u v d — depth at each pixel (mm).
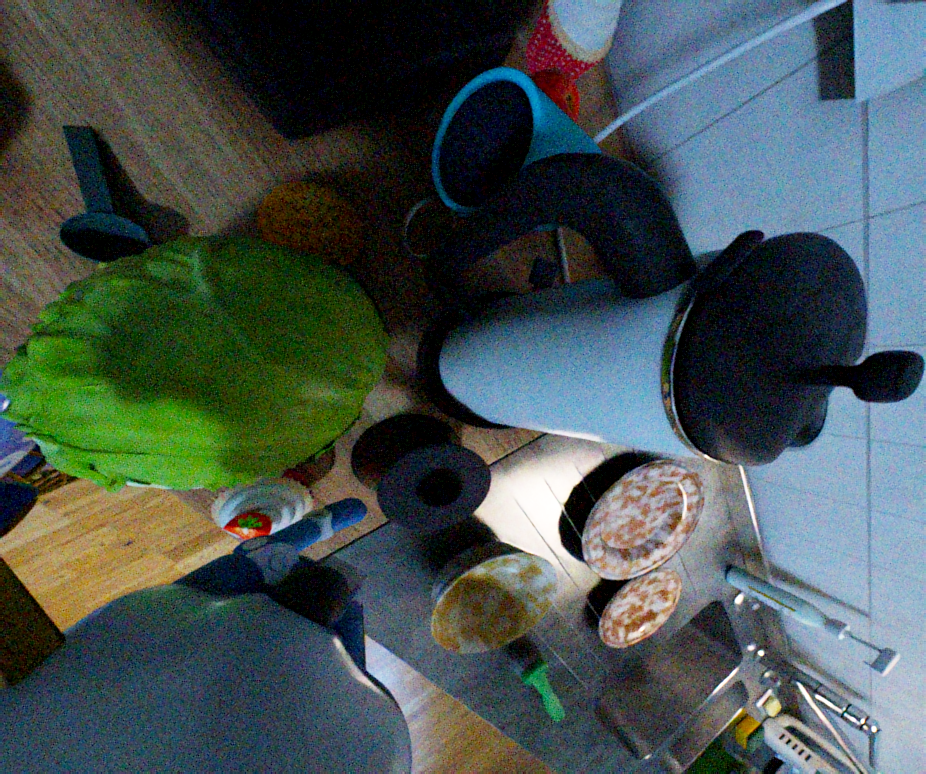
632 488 428
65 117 178
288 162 219
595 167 87
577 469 386
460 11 199
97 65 178
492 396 202
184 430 102
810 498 423
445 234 269
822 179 238
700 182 295
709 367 94
